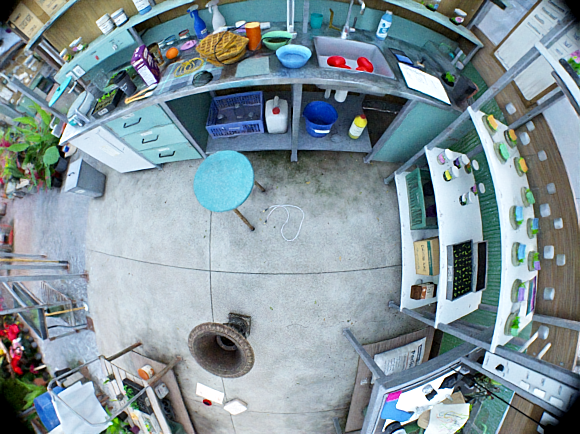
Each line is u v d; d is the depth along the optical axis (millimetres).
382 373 614
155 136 1017
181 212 1456
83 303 1208
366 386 958
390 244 1409
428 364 519
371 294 1332
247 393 1128
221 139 1381
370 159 1485
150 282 1328
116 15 368
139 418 541
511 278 350
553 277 250
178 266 1367
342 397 1113
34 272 1193
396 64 726
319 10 707
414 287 1105
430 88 683
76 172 1058
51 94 2348
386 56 737
